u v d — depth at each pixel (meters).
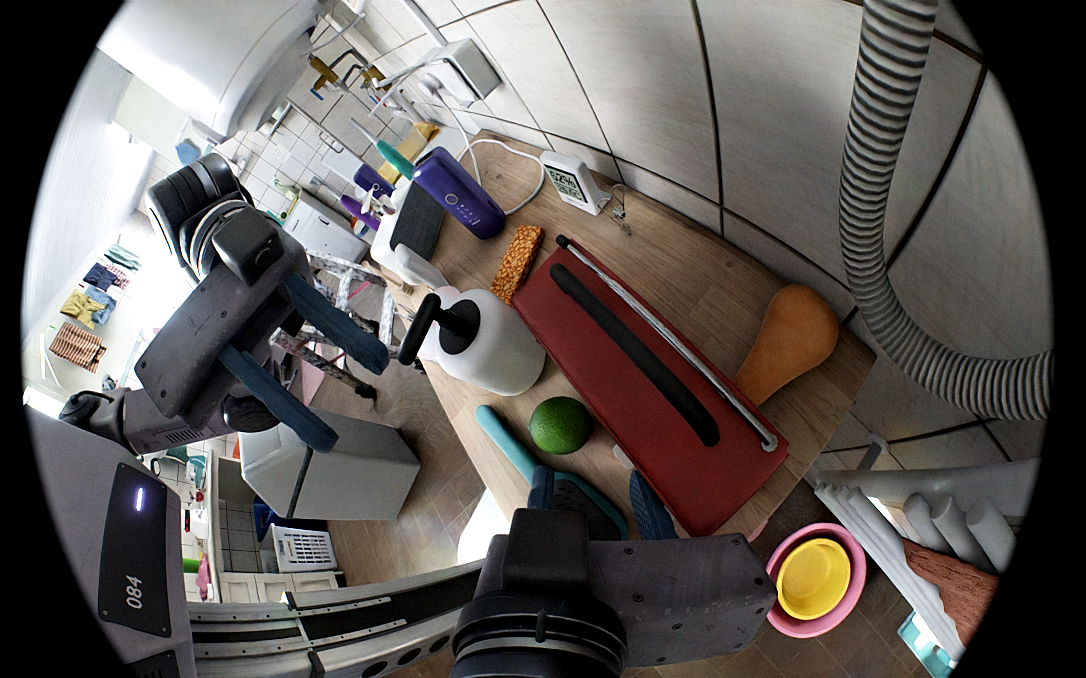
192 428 0.118
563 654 0.072
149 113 0.918
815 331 0.183
